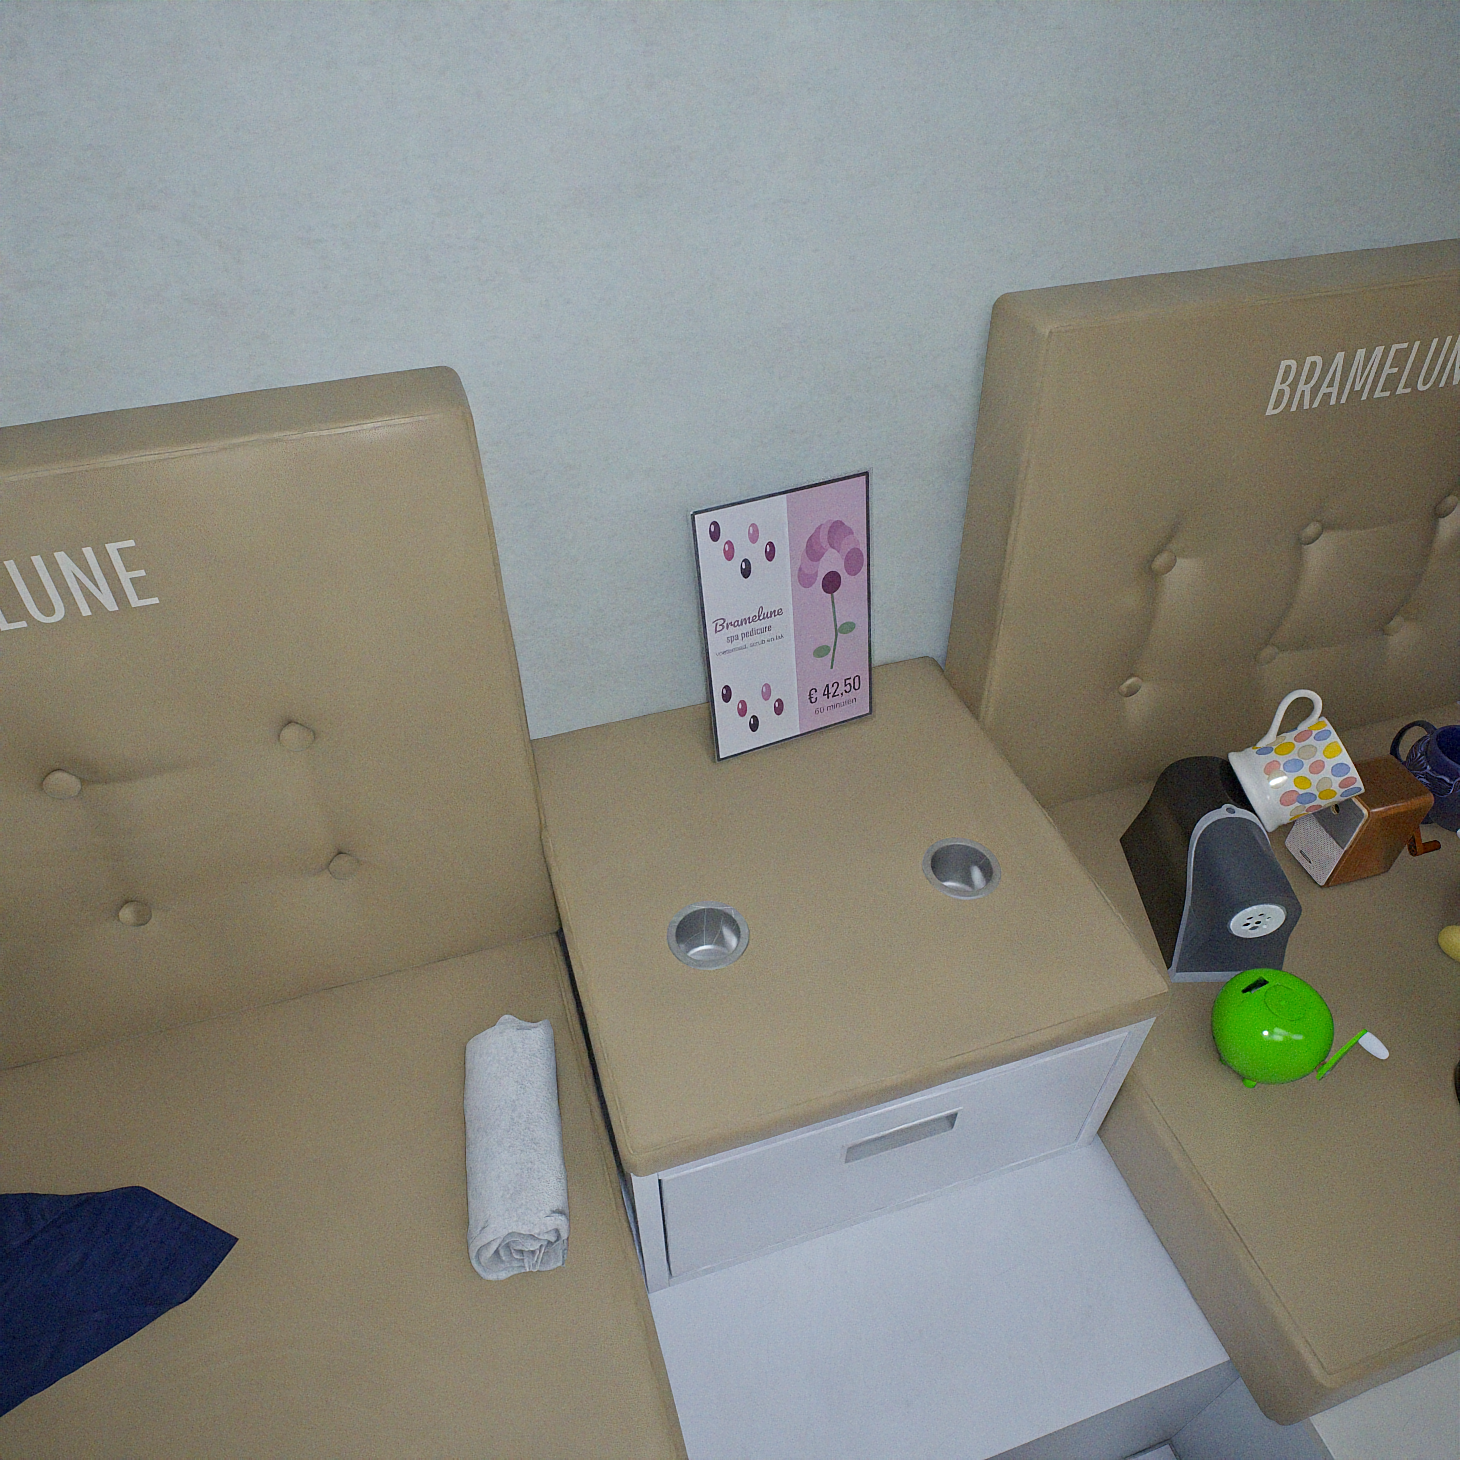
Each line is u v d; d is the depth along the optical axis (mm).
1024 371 886
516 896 1033
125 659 765
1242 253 969
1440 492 1094
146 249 701
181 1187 903
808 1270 977
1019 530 957
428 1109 954
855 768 1050
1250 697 1208
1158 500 979
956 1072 829
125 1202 890
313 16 646
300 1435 766
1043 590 1003
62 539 701
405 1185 902
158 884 897
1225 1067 981
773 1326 942
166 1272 850
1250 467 989
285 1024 1016
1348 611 1163
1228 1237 878
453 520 780
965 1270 977
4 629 724
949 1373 914
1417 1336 817
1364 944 1085
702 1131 779
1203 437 949
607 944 898
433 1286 842
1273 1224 877
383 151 706
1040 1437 881
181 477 703
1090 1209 1018
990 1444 875
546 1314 827
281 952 982
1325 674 1220
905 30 756
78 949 914
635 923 913
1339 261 963
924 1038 832
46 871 854
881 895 935
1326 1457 911
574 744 1076
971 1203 1022
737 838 984
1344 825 1082
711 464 945
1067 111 832
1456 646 1266
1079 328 850
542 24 686
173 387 763
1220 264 970
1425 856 1170
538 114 720
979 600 1047
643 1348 814
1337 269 944
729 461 948
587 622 1018
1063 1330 939
